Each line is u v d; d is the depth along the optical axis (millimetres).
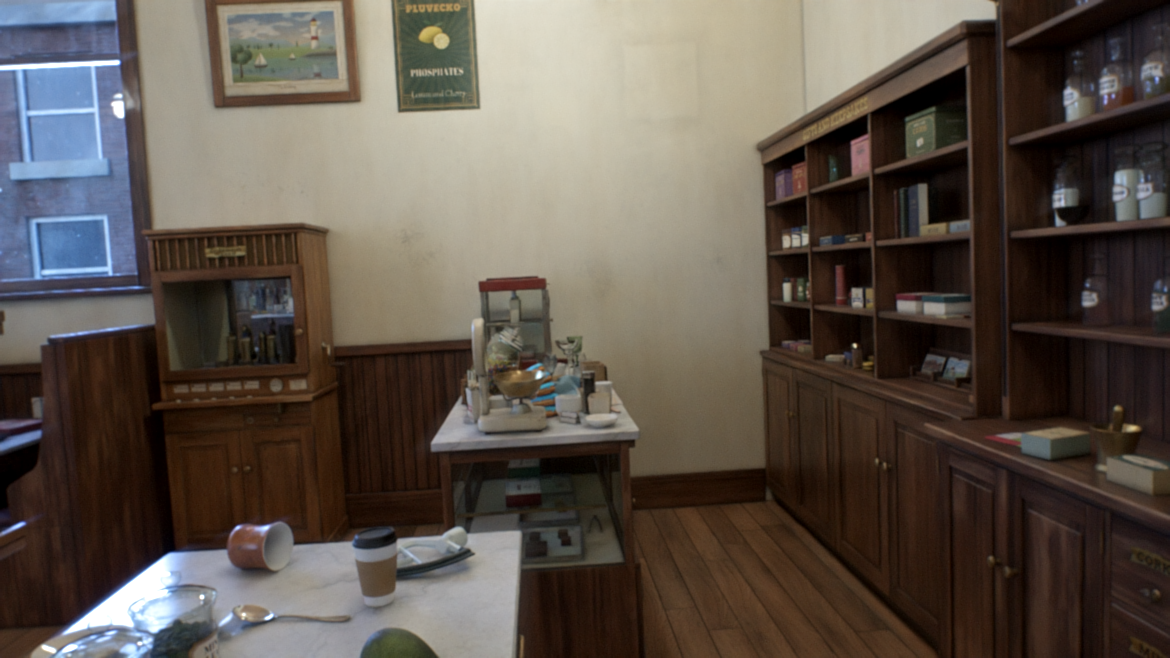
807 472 3962
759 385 4698
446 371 4572
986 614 2152
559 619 2559
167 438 3999
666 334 4642
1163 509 1491
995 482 2073
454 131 4487
